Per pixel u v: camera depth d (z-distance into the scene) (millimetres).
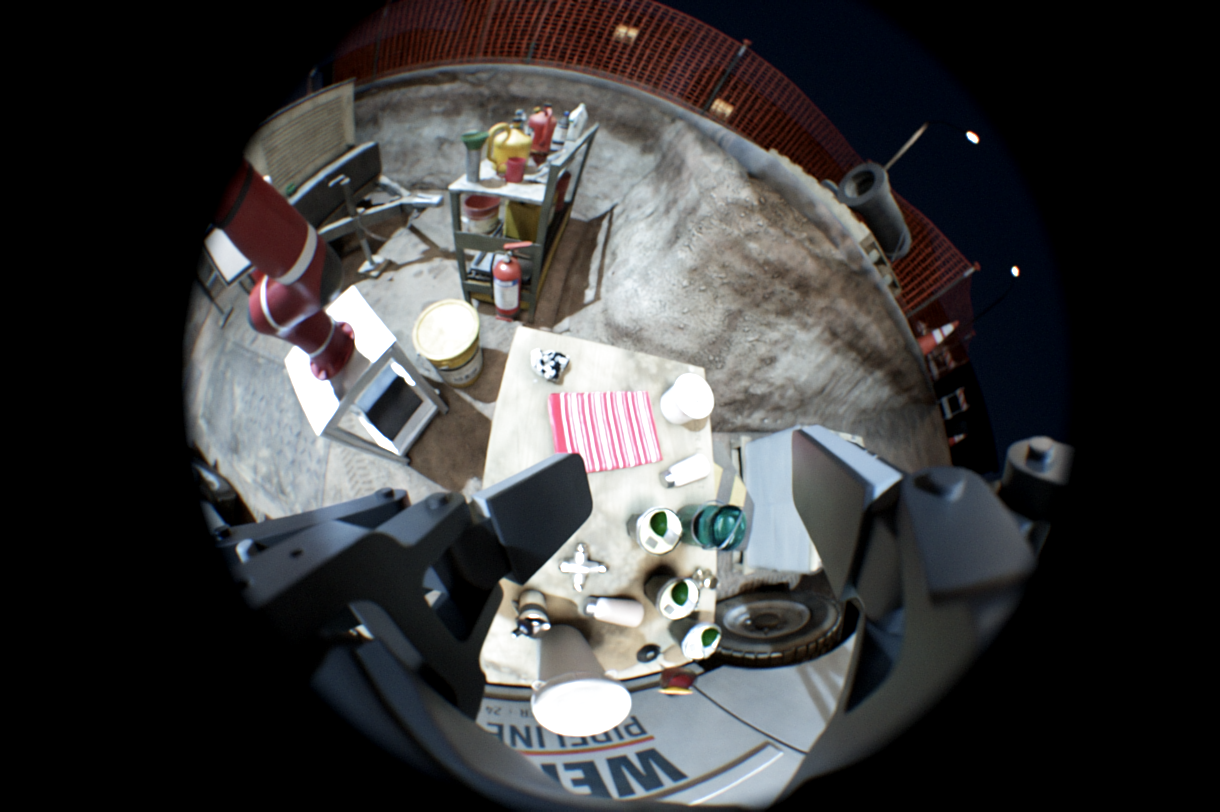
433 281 1288
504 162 680
